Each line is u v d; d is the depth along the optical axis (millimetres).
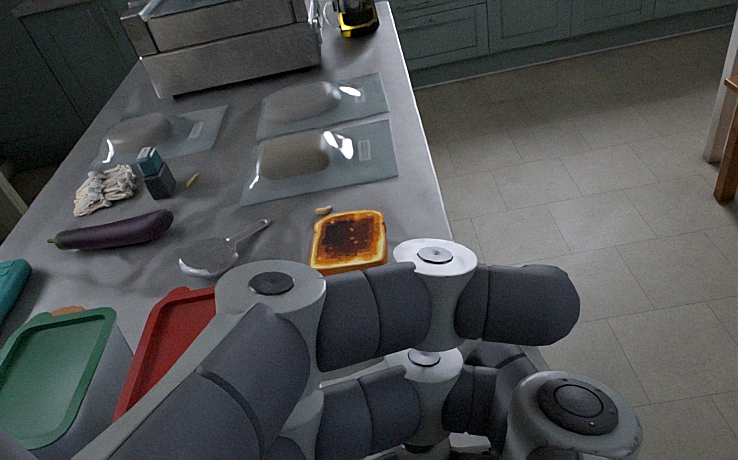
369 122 1060
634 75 2802
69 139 3141
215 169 1031
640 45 3050
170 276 805
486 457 151
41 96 2974
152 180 954
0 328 786
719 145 2101
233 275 114
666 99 2569
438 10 2817
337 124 1079
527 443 117
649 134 2377
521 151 2462
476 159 2481
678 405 1421
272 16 1219
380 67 1258
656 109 2519
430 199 830
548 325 123
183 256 786
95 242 869
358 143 995
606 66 2934
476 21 2867
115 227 863
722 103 1990
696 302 1657
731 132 1822
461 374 138
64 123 3084
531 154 2429
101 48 2830
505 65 3103
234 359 88
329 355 111
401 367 137
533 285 124
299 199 898
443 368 138
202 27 1224
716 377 1461
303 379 102
